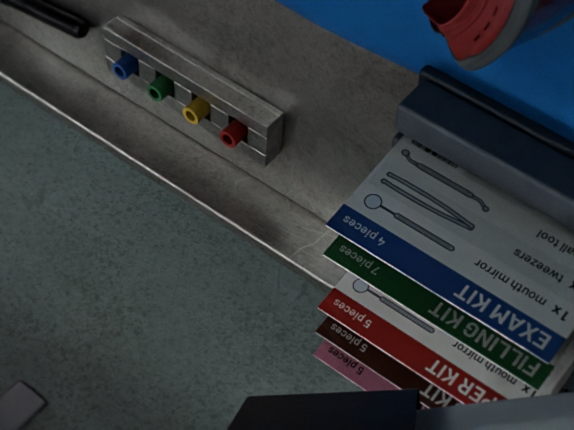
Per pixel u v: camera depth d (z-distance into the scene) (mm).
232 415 860
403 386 729
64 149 1022
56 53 985
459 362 705
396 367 736
